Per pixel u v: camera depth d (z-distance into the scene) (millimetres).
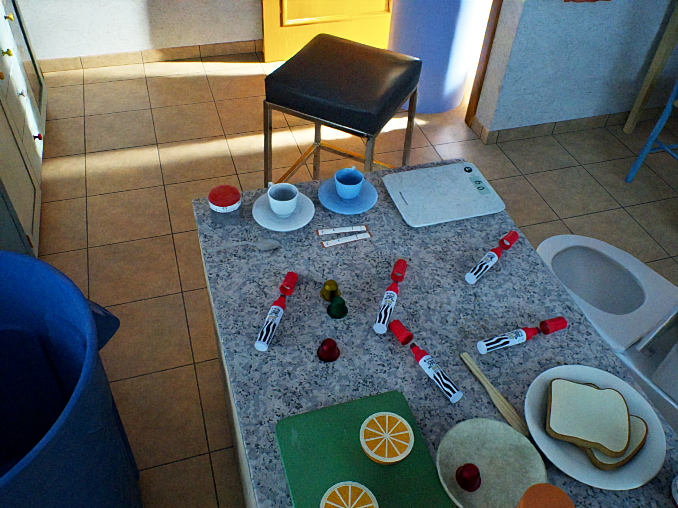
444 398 907
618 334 1642
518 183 2799
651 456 837
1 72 2066
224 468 1745
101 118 3013
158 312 2146
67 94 3159
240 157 2836
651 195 2784
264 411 876
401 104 1945
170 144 2883
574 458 838
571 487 817
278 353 951
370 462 812
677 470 842
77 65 3335
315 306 1024
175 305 2173
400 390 913
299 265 1092
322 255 1113
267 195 1207
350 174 1219
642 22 2789
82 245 2367
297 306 1022
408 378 929
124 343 2042
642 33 2835
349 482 755
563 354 977
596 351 985
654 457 835
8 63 2314
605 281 1900
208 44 3486
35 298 1330
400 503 775
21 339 1424
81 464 1138
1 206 1991
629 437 839
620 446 828
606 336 1635
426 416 884
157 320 2120
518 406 903
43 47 3223
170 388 1926
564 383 901
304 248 1124
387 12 3546
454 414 888
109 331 1369
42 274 1250
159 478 1715
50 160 2747
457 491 793
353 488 750
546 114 3010
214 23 3416
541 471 810
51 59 3272
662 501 809
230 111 3119
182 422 1843
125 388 1918
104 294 2193
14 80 2360
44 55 3253
